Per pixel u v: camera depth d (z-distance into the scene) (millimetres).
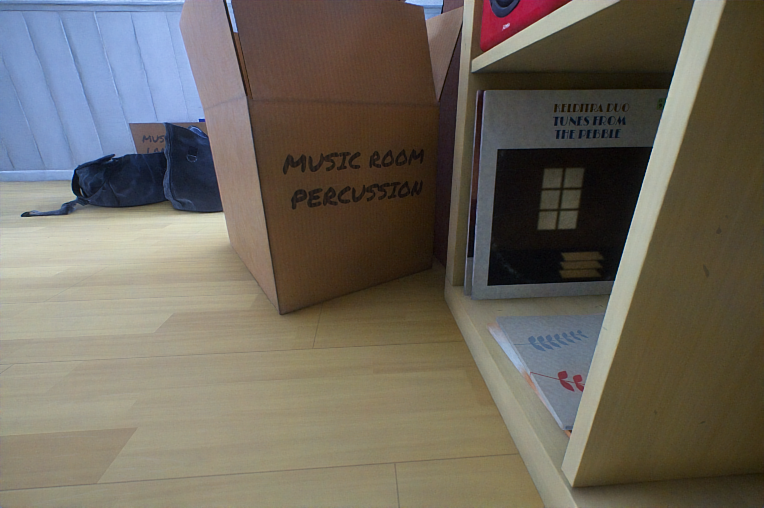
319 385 433
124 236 1042
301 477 320
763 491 255
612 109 469
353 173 586
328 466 330
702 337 209
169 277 752
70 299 659
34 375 456
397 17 588
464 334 519
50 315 603
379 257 680
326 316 590
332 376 448
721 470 263
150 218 1248
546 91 456
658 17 226
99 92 2043
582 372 362
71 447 352
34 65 1968
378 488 309
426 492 305
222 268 797
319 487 311
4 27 1890
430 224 733
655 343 209
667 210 174
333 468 328
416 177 669
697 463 258
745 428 246
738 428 245
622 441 242
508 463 331
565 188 496
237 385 435
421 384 433
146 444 355
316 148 535
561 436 302
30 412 397
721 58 148
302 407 399
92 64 1985
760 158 167
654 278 190
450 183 739
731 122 159
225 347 510
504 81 465
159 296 667
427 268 772
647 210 181
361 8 550
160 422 381
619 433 238
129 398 416
